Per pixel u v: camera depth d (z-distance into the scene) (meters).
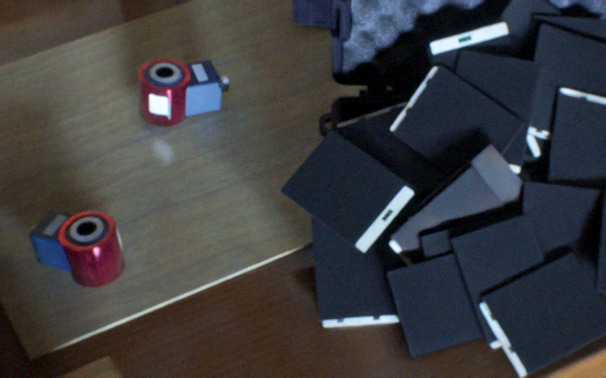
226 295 1.069
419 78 1.158
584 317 1.027
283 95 1.222
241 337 1.041
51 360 1.031
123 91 1.232
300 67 1.248
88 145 1.185
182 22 1.296
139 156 1.174
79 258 1.051
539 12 1.092
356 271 1.054
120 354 1.033
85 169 1.165
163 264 1.090
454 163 1.065
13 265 1.093
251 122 1.200
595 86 1.090
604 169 1.075
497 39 1.082
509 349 1.012
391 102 1.157
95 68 1.254
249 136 1.188
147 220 1.123
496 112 1.060
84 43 1.279
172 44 1.274
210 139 1.186
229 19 1.297
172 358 1.029
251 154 1.172
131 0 1.324
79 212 1.131
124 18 1.306
